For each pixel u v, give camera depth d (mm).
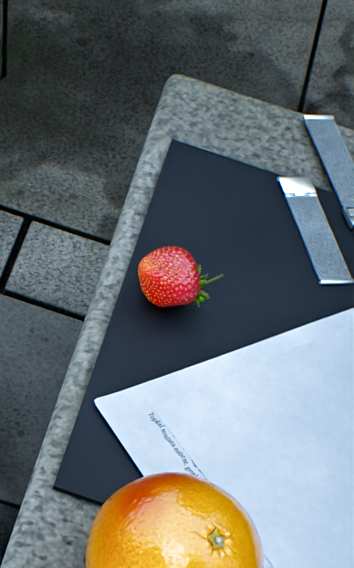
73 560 578
